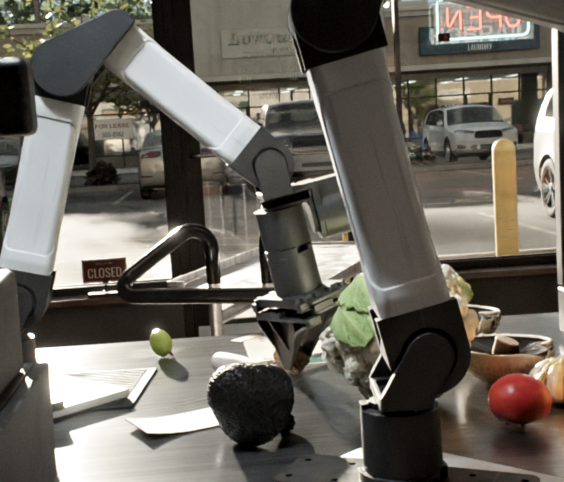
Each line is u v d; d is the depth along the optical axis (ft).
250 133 3.820
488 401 3.305
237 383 3.178
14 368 2.790
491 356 3.733
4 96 2.701
